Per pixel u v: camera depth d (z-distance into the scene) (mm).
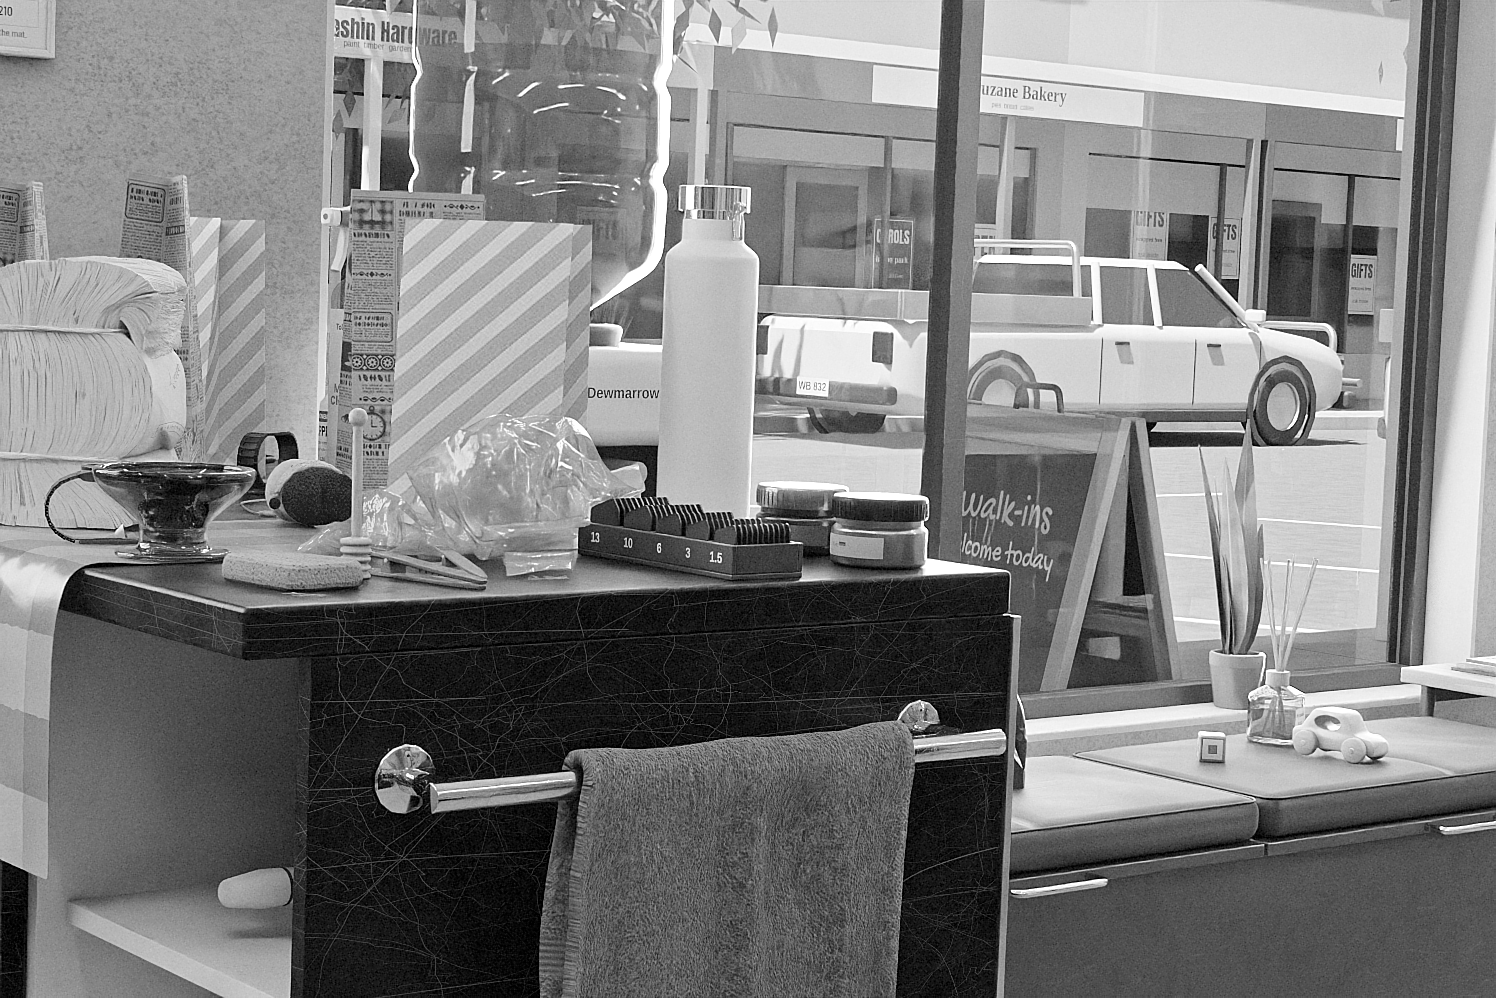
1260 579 4034
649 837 1713
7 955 1974
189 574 1783
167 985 2044
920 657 1956
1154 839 3200
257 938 1898
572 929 1686
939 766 1976
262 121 2932
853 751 1817
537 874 1767
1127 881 3198
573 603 1767
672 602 1816
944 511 3709
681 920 1733
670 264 2164
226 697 2054
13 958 1977
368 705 1679
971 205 3694
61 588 1793
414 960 1715
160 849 2031
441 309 2161
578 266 2181
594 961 1699
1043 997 3128
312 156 2972
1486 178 4251
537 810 1763
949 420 3701
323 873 1669
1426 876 3541
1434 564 4341
